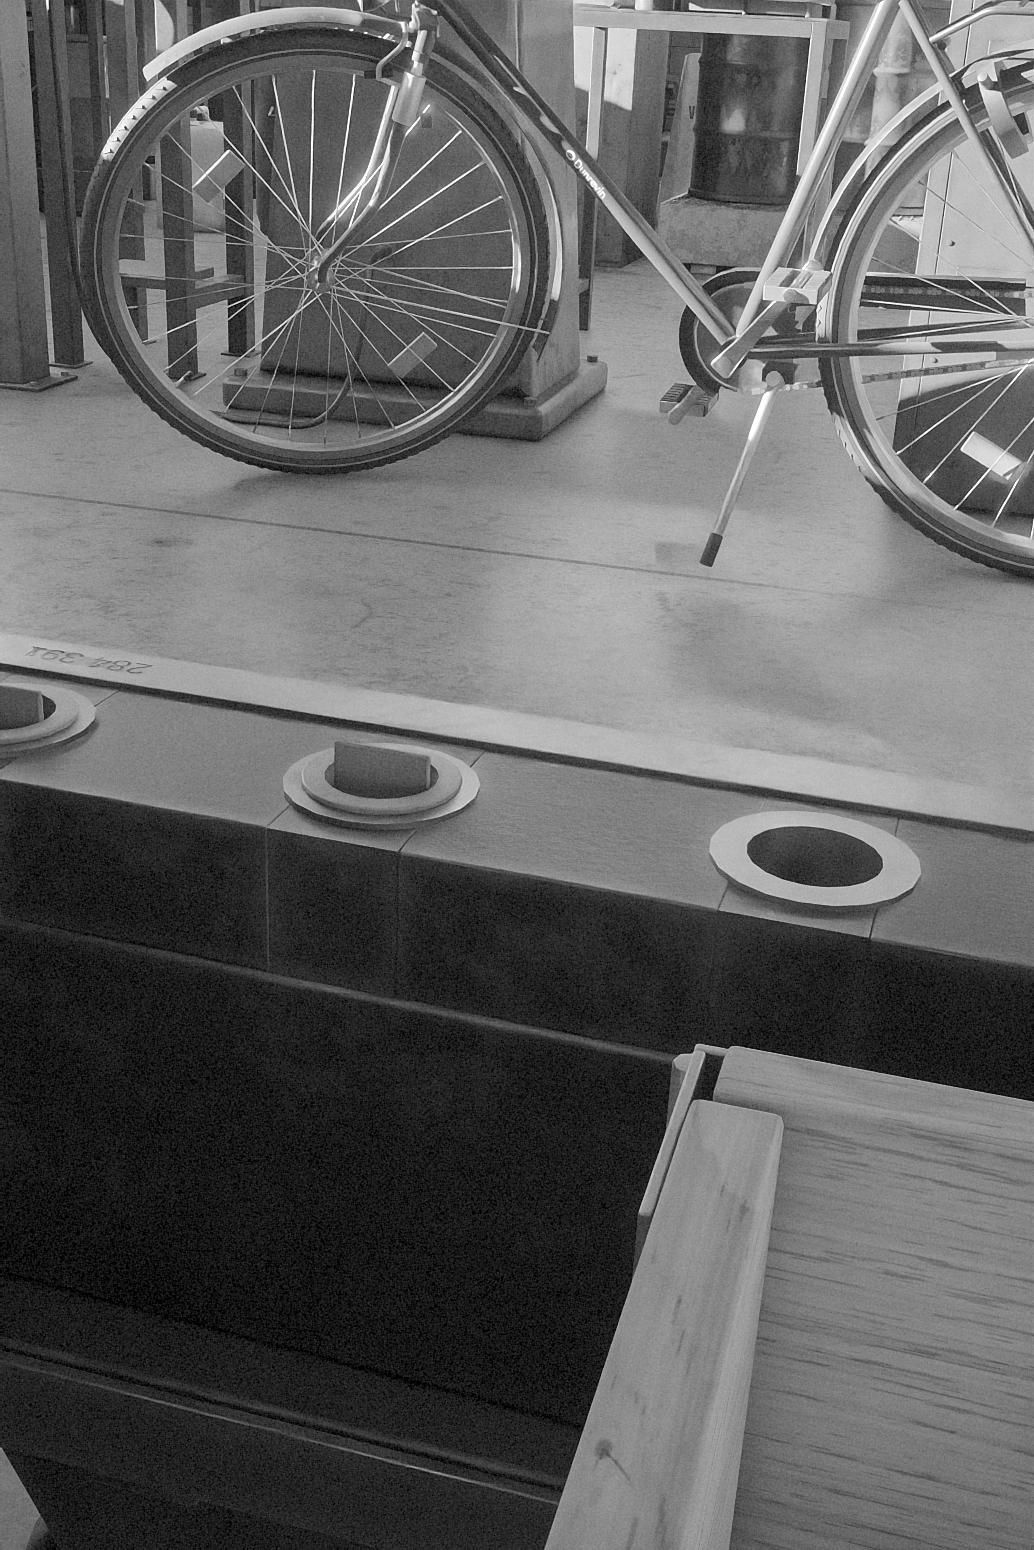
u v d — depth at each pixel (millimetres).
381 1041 505
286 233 3084
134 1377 554
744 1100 360
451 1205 521
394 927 489
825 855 504
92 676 586
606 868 475
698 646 2074
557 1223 511
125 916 516
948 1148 351
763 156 5235
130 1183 557
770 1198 345
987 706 1931
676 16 3448
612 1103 489
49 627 2030
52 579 2198
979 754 1800
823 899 460
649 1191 334
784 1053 466
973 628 2187
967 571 2421
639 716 1855
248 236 3577
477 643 2047
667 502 2697
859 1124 354
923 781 536
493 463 2881
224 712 567
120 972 525
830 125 2199
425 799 501
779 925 452
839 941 448
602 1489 261
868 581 2355
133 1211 562
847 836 498
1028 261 2554
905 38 4965
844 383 2358
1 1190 576
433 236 3014
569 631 2103
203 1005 520
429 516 2557
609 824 501
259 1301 560
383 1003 500
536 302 2604
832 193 5223
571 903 468
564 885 467
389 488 2698
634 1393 279
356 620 2104
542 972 479
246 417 3062
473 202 2973
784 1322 379
